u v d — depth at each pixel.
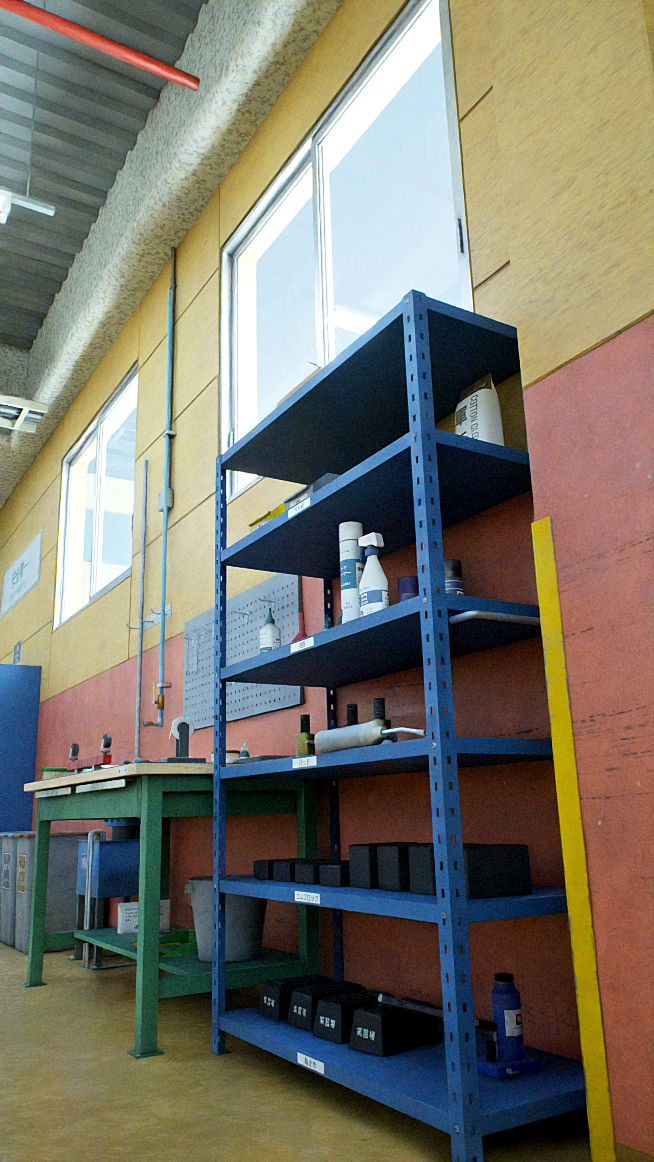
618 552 1.570
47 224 6.210
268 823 3.205
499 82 2.033
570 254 1.764
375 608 2.141
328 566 2.845
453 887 1.645
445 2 2.838
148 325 5.225
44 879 3.589
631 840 1.474
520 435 2.271
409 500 2.264
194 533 4.185
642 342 1.578
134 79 5.075
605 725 1.550
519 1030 1.835
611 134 1.704
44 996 3.259
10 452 7.584
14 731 6.360
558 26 1.877
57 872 4.464
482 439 2.133
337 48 3.459
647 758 1.466
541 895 1.787
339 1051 2.008
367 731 1.927
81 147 5.514
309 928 2.742
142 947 2.464
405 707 2.563
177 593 4.289
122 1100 2.023
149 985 2.446
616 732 1.527
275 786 2.805
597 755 1.557
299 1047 2.053
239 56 3.722
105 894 3.927
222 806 2.601
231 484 4.012
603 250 1.687
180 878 3.846
